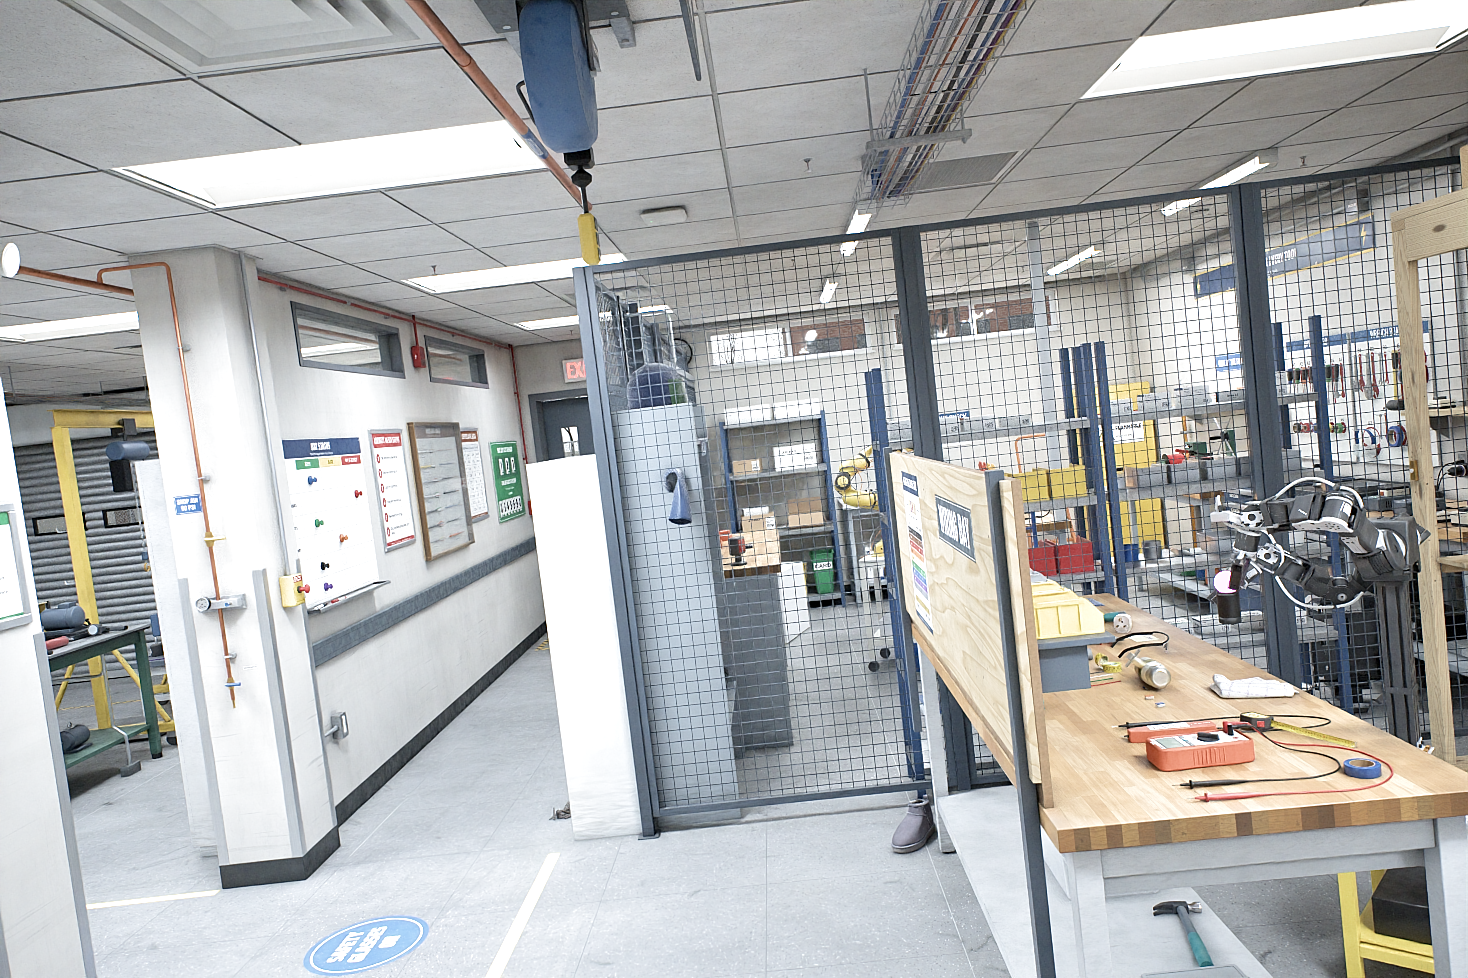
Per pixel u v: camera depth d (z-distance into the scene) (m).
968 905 3.538
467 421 7.979
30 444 9.792
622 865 4.201
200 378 4.319
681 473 4.394
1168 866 1.923
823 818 4.443
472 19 2.366
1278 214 6.618
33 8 2.091
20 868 2.887
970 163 4.425
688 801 4.467
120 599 9.944
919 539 3.211
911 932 3.401
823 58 2.890
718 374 9.693
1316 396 4.323
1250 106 4.001
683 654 4.510
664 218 4.589
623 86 2.926
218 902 4.325
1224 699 2.516
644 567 4.409
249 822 4.439
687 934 3.564
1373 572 2.655
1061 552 4.450
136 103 2.648
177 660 4.816
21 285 4.648
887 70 3.057
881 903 3.623
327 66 2.544
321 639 5.103
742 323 9.655
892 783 4.444
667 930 3.609
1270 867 1.988
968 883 3.697
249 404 4.427
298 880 4.446
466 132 3.322
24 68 2.369
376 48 2.486
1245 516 2.744
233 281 4.415
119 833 5.369
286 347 5.090
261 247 4.421
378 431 6.117
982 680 2.397
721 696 4.518
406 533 6.396
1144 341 9.248
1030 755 1.977
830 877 3.871
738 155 3.813
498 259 5.299
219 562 4.368
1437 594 4.124
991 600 2.180
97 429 9.530
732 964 3.332
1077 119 3.878
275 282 4.976
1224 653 2.922
